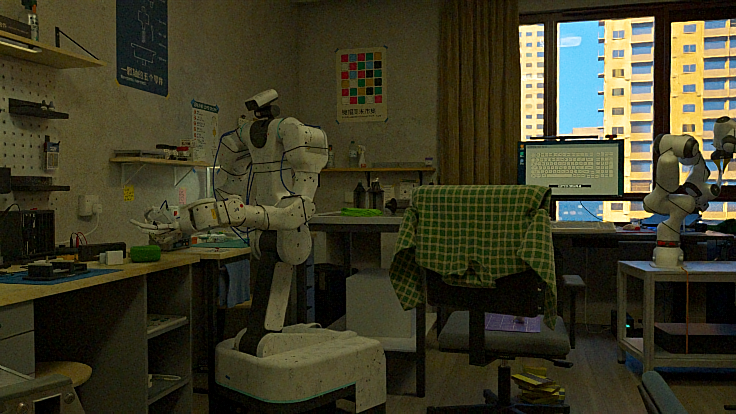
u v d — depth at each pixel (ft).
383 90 16.090
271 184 7.837
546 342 7.187
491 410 8.086
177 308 7.791
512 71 15.062
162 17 10.366
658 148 10.489
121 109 9.324
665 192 10.526
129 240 9.527
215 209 6.447
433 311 14.361
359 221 9.836
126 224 9.453
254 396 7.501
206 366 11.054
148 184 10.003
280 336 7.783
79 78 8.441
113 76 9.139
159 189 10.306
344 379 7.894
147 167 9.975
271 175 7.819
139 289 6.821
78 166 8.429
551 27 15.255
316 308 14.531
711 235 11.582
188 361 7.775
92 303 6.975
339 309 13.294
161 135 10.356
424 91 15.832
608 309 14.900
